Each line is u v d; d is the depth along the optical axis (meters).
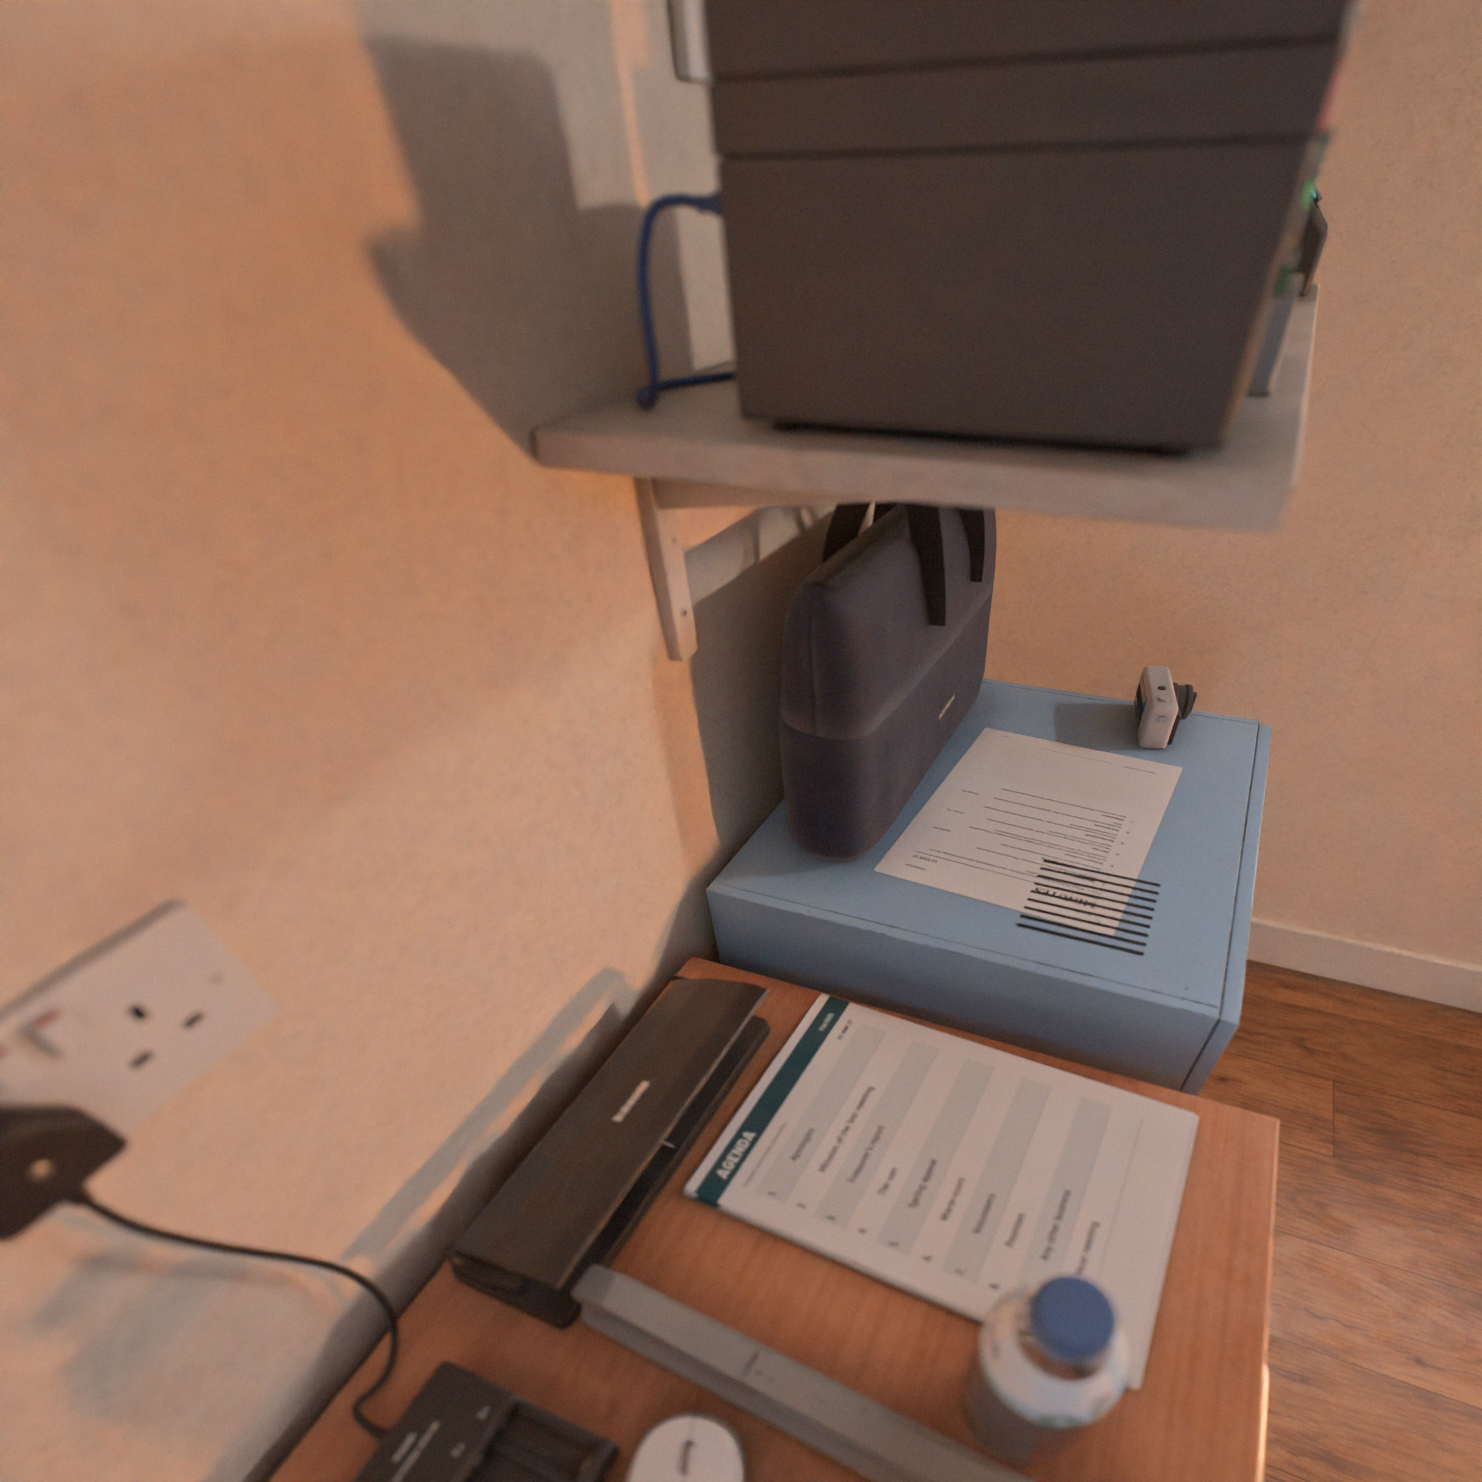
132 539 0.301
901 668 0.701
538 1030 0.625
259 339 0.320
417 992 0.498
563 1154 0.559
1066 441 0.402
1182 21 0.277
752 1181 0.601
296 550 0.356
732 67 0.328
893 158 0.330
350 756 0.409
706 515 0.632
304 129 0.313
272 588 0.352
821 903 0.751
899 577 0.661
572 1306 0.528
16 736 0.287
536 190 0.413
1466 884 1.411
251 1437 0.479
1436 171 0.863
